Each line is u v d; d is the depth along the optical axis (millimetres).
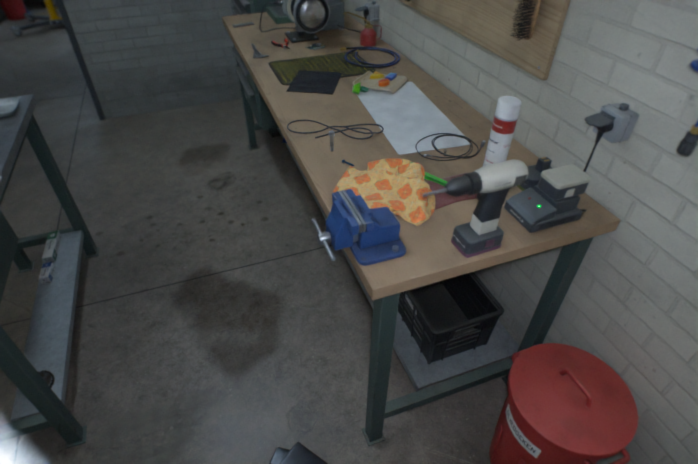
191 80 3704
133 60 3458
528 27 1321
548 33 1301
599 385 1282
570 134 1336
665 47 1012
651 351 1232
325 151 1505
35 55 4828
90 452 1622
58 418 1530
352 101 1806
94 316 2102
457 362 1707
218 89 3828
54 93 4052
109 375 1865
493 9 1499
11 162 1542
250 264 2370
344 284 2262
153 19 3334
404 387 1828
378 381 1385
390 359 1327
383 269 1083
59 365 1690
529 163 1451
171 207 2747
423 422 1715
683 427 1186
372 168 1359
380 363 1321
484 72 1653
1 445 107
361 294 2212
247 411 1748
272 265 2365
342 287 2247
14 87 4164
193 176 3008
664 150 1070
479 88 1704
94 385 1829
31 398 1427
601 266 1336
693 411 1148
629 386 1333
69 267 2091
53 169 2063
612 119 1110
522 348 1686
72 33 3197
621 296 1290
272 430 1691
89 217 2671
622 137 1140
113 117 3667
